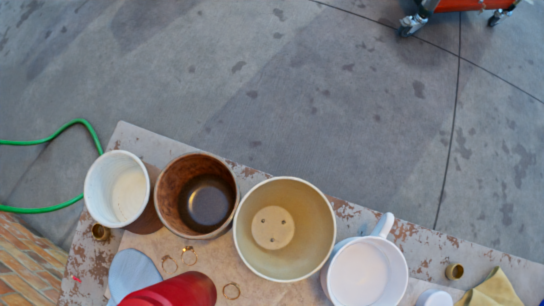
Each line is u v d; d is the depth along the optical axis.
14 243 0.816
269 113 1.252
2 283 0.546
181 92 1.273
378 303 0.280
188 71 1.299
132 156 0.296
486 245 1.118
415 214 1.154
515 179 1.193
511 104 1.292
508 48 1.385
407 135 1.237
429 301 0.312
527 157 1.221
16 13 1.437
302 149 1.216
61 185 1.162
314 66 1.310
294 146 1.218
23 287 0.595
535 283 0.336
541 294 0.331
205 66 1.305
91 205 0.286
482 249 0.352
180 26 1.362
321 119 1.248
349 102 1.269
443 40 1.371
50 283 0.719
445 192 1.177
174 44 1.336
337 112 1.257
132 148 0.382
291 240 0.350
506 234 1.128
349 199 1.168
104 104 1.259
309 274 0.283
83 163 1.189
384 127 1.244
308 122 1.244
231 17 1.375
